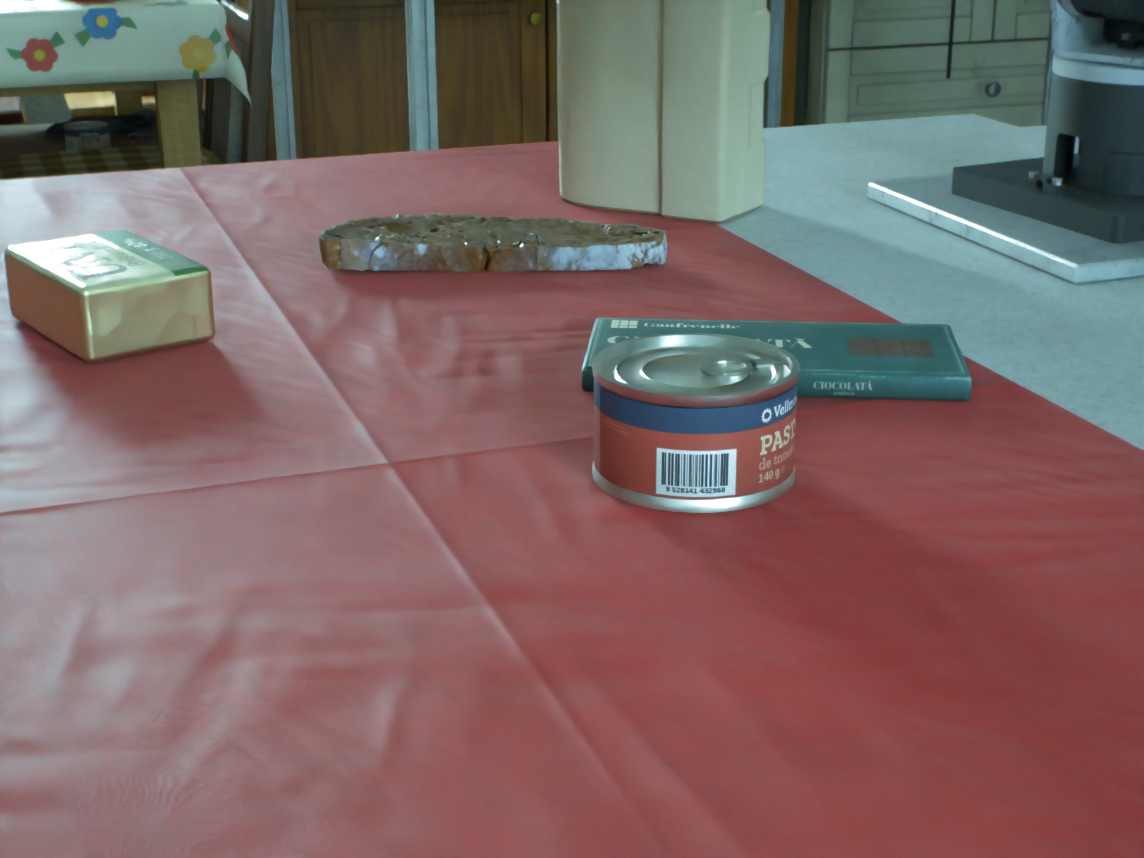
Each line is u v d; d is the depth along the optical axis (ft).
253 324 2.635
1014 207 3.175
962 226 3.132
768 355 2.053
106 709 1.518
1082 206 3.012
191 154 7.722
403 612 1.697
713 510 1.926
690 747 1.453
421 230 3.002
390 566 1.799
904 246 3.089
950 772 1.414
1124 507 1.941
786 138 4.079
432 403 2.286
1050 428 2.185
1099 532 1.875
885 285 2.841
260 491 1.997
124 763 1.432
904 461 2.078
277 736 1.473
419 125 7.714
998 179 3.224
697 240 3.127
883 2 12.017
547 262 2.909
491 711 1.512
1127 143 3.059
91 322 2.419
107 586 1.756
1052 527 1.888
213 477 2.039
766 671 1.579
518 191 3.526
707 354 2.059
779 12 11.701
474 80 11.536
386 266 2.906
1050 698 1.529
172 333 2.499
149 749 1.453
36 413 2.255
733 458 1.911
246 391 2.336
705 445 1.900
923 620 1.676
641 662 1.596
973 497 1.970
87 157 8.658
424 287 2.832
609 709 1.514
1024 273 2.910
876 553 1.825
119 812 1.363
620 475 1.955
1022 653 1.610
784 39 12.145
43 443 2.149
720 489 1.920
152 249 2.602
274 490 1.999
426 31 7.592
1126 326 2.615
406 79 11.388
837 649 1.619
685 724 1.489
